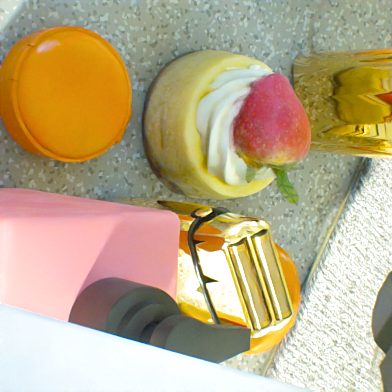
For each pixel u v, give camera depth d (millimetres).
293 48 600
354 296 634
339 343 630
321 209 625
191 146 513
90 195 522
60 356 69
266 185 546
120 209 395
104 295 353
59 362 68
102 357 71
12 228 354
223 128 510
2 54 485
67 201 422
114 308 345
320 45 614
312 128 596
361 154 574
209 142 509
